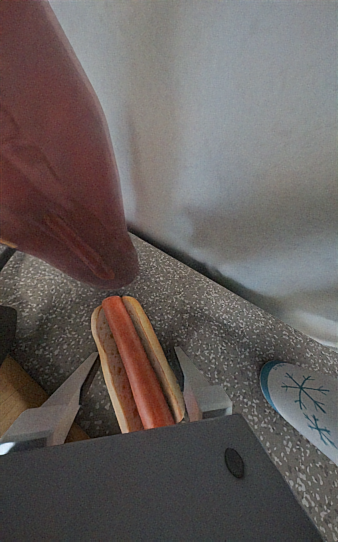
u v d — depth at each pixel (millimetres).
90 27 75
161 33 62
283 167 73
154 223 197
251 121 67
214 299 161
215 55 59
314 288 123
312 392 83
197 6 53
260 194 90
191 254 204
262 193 89
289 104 57
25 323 125
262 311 158
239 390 113
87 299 145
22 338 118
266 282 155
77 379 78
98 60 84
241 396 111
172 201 142
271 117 63
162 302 152
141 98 87
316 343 143
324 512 82
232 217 115
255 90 60
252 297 199
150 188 146
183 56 64
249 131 70
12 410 83
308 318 161
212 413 62
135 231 261
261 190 88
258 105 62
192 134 86
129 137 113
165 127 92
